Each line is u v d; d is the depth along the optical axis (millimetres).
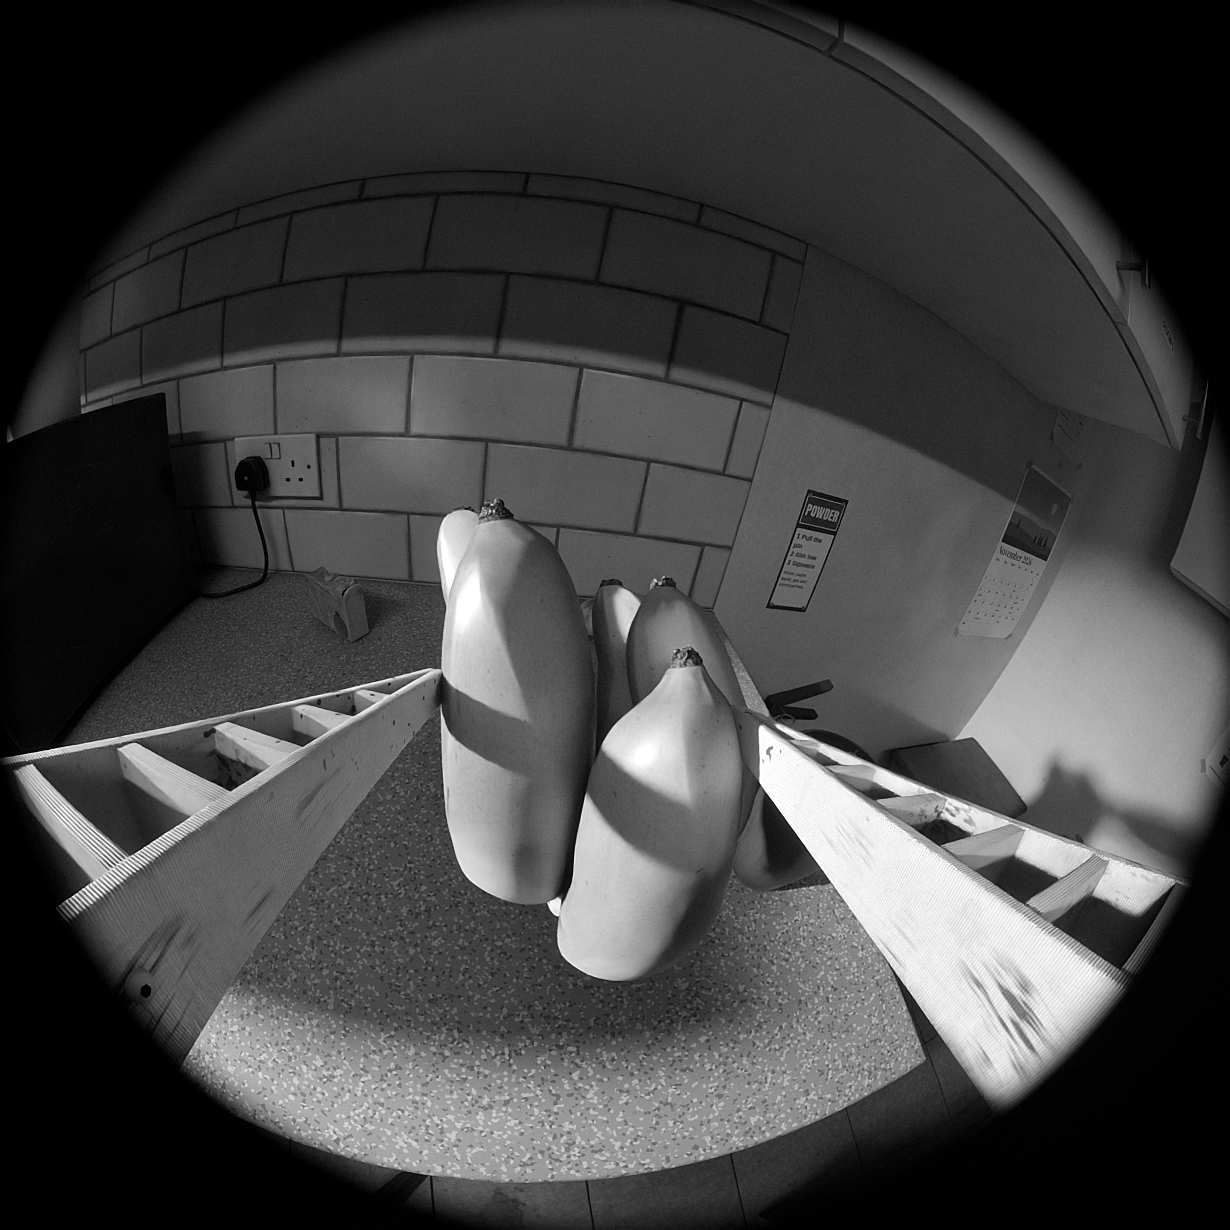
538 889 101
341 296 328
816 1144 349
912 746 971
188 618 358
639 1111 115
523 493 496
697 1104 119
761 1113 110
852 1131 358
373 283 329
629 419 463
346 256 301
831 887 256
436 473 466
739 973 197
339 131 147
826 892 252
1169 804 283
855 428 493
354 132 156
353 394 396
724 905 242
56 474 129
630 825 80
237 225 225
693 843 76
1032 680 772
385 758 64
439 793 283
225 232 224
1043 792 662
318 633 406
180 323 268
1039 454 527
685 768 76
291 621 411
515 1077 125
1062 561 691
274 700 309
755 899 247
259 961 130
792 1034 156
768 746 81
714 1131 102
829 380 455
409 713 75
